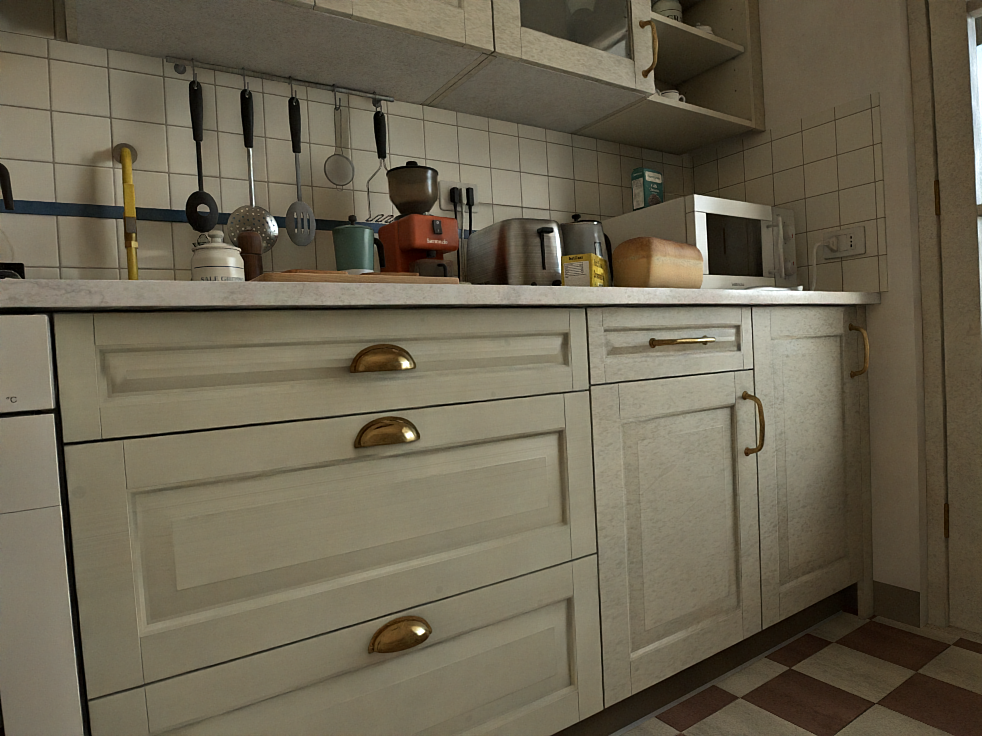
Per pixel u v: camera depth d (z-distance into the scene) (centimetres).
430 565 94.5
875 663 145.9
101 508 70.9
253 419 80.4
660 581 122.8
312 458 84.6
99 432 70.8
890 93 159.6
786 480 147.1
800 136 180.3
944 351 158.2
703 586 130.1
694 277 136.7
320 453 85.2
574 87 151.4
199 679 76.6
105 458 71.2
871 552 170.3
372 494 89.5
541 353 106.4
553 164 180.8
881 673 141.4
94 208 117.9
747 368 138.3
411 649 92.8
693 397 128.1
